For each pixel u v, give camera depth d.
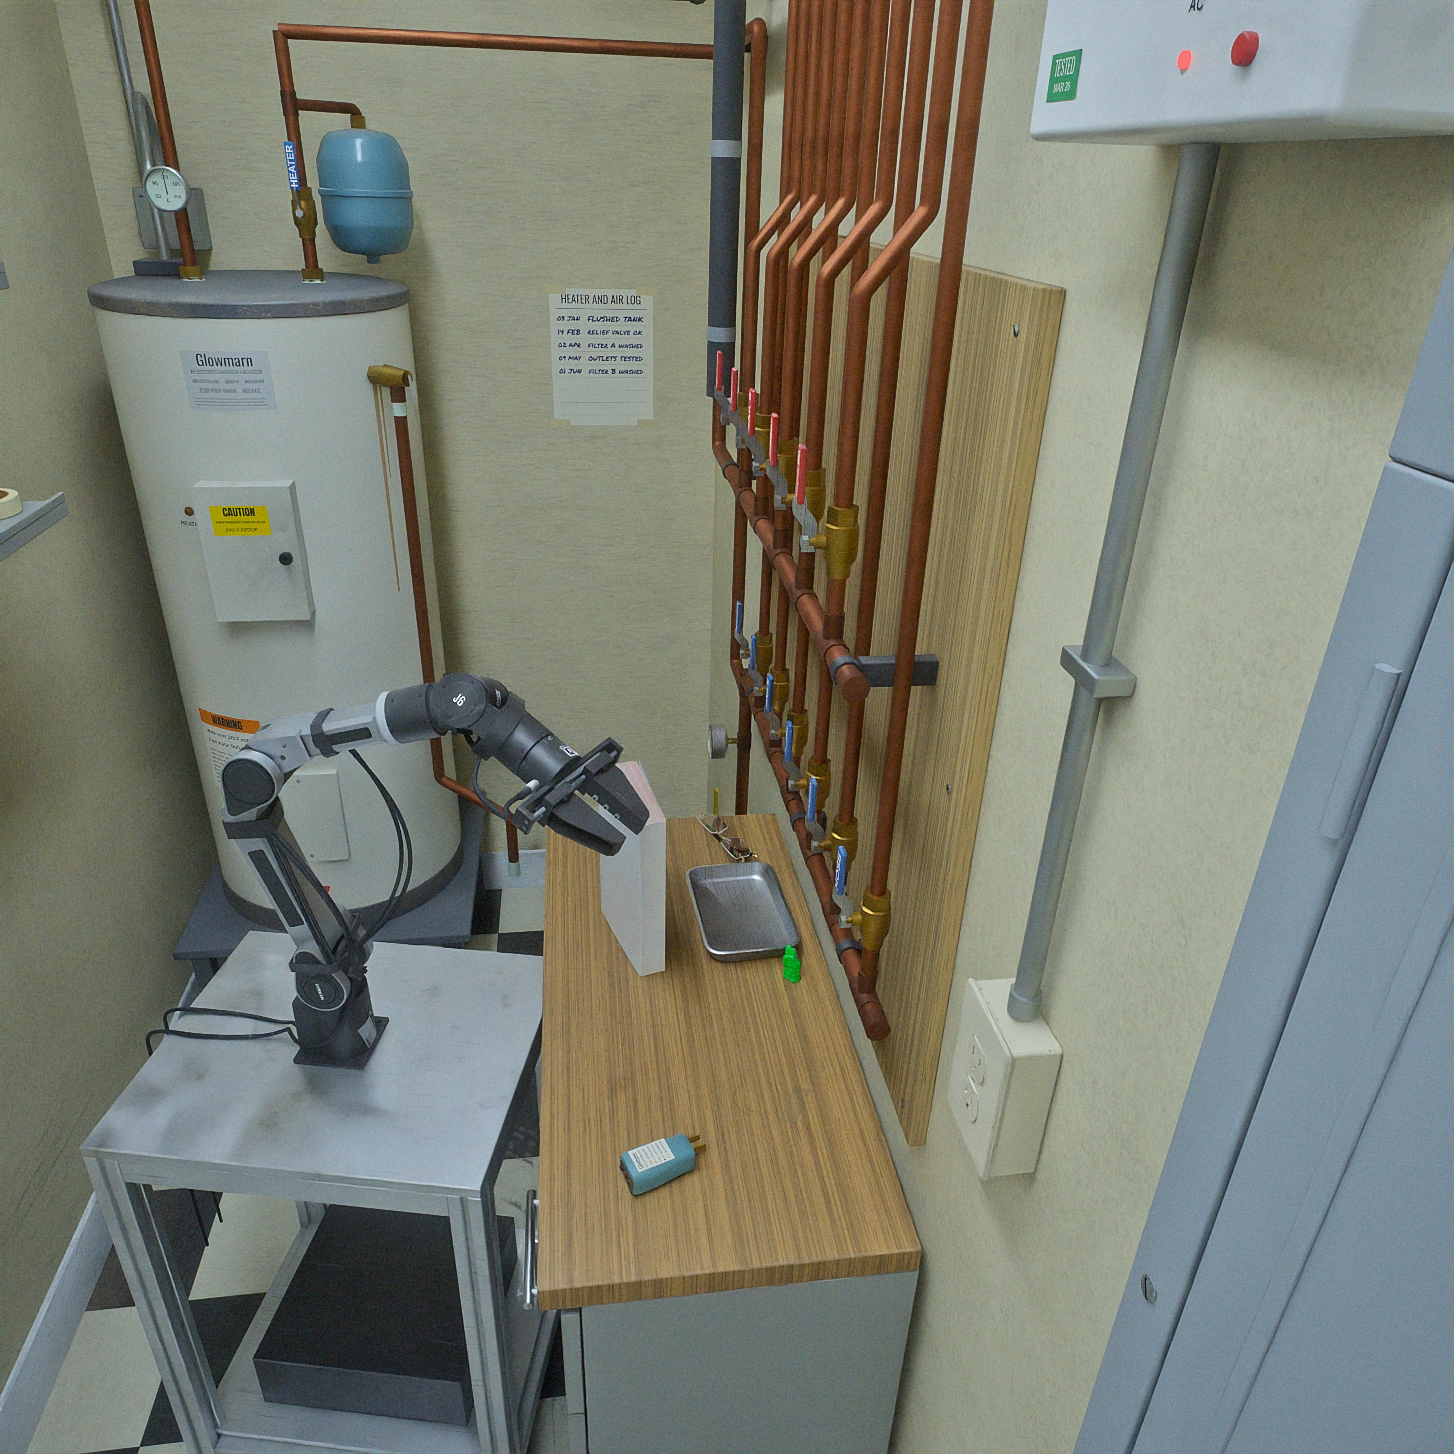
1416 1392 0.275
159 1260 1.319
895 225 0.871
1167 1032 0.613
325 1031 1.307
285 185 2.060
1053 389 0.726
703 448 2.405
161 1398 1.663
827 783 1.255
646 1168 1.072
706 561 2.530
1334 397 0.460
